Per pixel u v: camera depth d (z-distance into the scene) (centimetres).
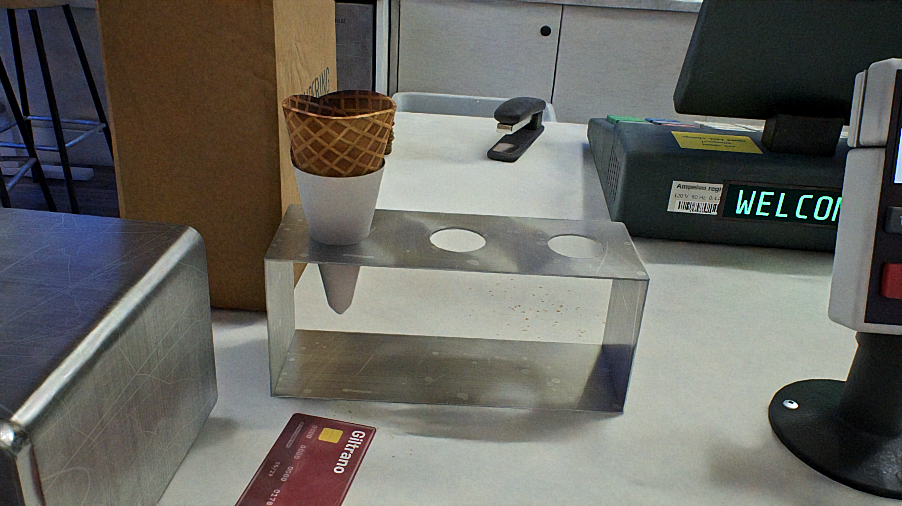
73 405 31.4
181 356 41.8
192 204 56.1
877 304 44.1
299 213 52.5
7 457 27.8
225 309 60.1
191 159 54.7
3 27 308.0
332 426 48.6
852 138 46.0
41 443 29.4
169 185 55.5
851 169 45.9
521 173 90.2
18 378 30.4
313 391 51.5
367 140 45.1
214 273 58.1
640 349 58.6
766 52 70.2
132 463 37.2
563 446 48.3
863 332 47.6
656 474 46.6
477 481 45.2
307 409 50.0
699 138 76.4
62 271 37.8
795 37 68.9
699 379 55.6
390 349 56.3
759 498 45.4
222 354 54.8
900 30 67.6
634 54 226.1
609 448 48.4
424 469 45.8
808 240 74.2
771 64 71.1
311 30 60.4
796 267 72.6
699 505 44.6
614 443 48.9
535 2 221.0
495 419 50.2
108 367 33.9
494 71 229.5
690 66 72.2
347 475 44.9
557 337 59.4
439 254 48.3
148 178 55.3
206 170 55.0
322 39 64.7
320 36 63.8
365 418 49.6
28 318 34.1
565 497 44.5
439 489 44.4
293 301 56.6
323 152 44.9
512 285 66.2
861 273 44.2
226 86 52.1
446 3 221.7
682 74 74.3
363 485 44.4
